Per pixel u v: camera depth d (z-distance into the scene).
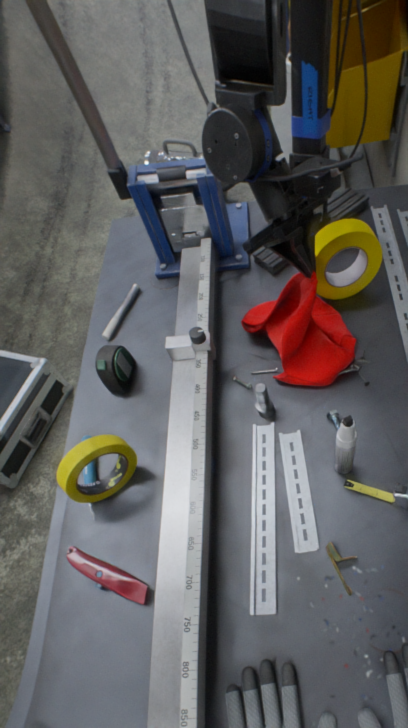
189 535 0.528
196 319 0.709
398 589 0.542
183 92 2.880
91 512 0.615
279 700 0.498
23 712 0.514
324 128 0.662
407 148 0.980
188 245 0.804
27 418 1.651
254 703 0.481
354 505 0.595
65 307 2.102
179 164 0.694
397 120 1.019
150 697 0.467
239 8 0.418
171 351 0.652
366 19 1.002
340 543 0.573
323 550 0.571
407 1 0.984
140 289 0.820
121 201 2.456
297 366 0.689
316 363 0.679
